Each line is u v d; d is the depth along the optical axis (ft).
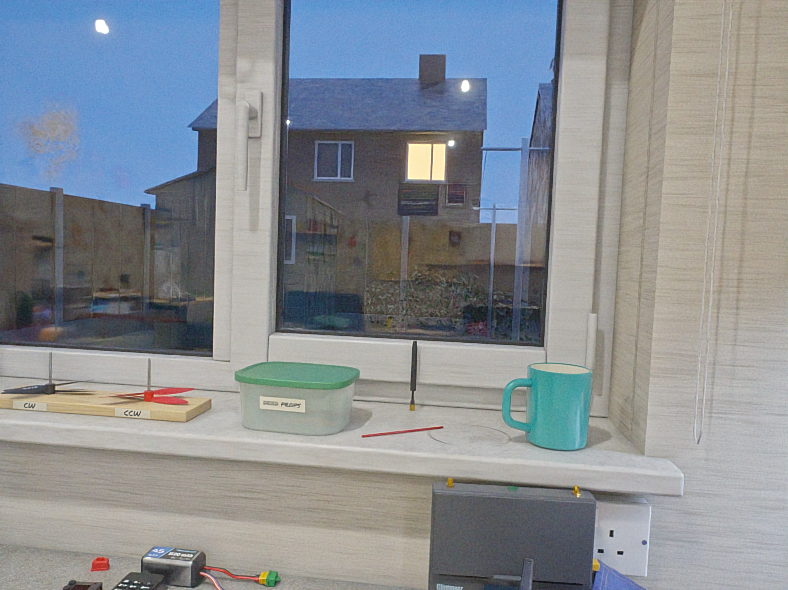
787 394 2.257
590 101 2.765
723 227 2.252
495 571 2.144
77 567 2.549
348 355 2.984
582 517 2.112
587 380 2.361
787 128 2.203
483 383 2.905
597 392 2.907
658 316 2.301
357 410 2.881
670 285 2.289
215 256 3.122
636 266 2.537
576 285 2.821
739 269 2.253
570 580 2.129
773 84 2.201
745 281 2.253
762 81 2.205
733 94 2.221
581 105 2.771
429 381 2.939
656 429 2.327
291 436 2.427
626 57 2.801
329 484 2.513
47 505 2.691
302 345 3.012
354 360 2.982
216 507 2.585
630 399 2.536
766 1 2.188
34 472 2.690
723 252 2.257
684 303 2.286
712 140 2.239
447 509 2.142
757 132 2.217
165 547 2.530
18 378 3.297
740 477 2.296
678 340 2.297
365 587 2.478
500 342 3.000
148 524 2.632
